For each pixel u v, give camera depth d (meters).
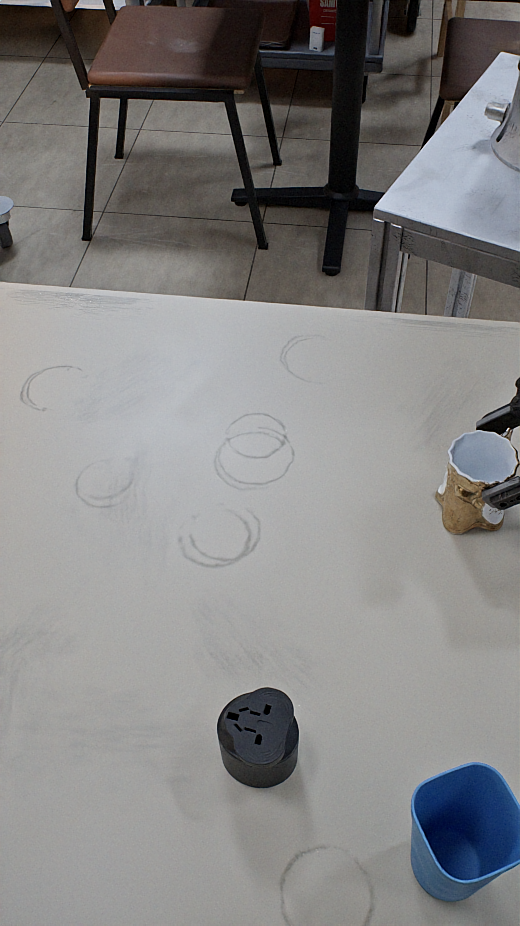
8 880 0.581
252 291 2.151
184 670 0.679
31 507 0.786
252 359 0.908
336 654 0.686
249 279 2.182
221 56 1.998
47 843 0.596
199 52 2.014
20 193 2.452
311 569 0.738
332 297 2.131
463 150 1.104
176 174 2.503
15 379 0.895
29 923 0.563
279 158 2.510
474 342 0.920
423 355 0.908
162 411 0.862
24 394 0.880
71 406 0.868
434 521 0.769
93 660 0.686
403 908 0.566
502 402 0.862
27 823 0.605
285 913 0.565
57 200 2.426
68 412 0.863
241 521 0.772
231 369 0.899
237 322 0.947
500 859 0.541
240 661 0.683
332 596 0.720
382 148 2.577
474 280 1.581
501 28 2.073
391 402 0.865
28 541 0.762
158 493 0.794
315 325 0.942
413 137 2.616
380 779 0.621
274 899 0.571
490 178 1.061
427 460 0.815
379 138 2.615
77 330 0.943
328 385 0.882
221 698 0.663
